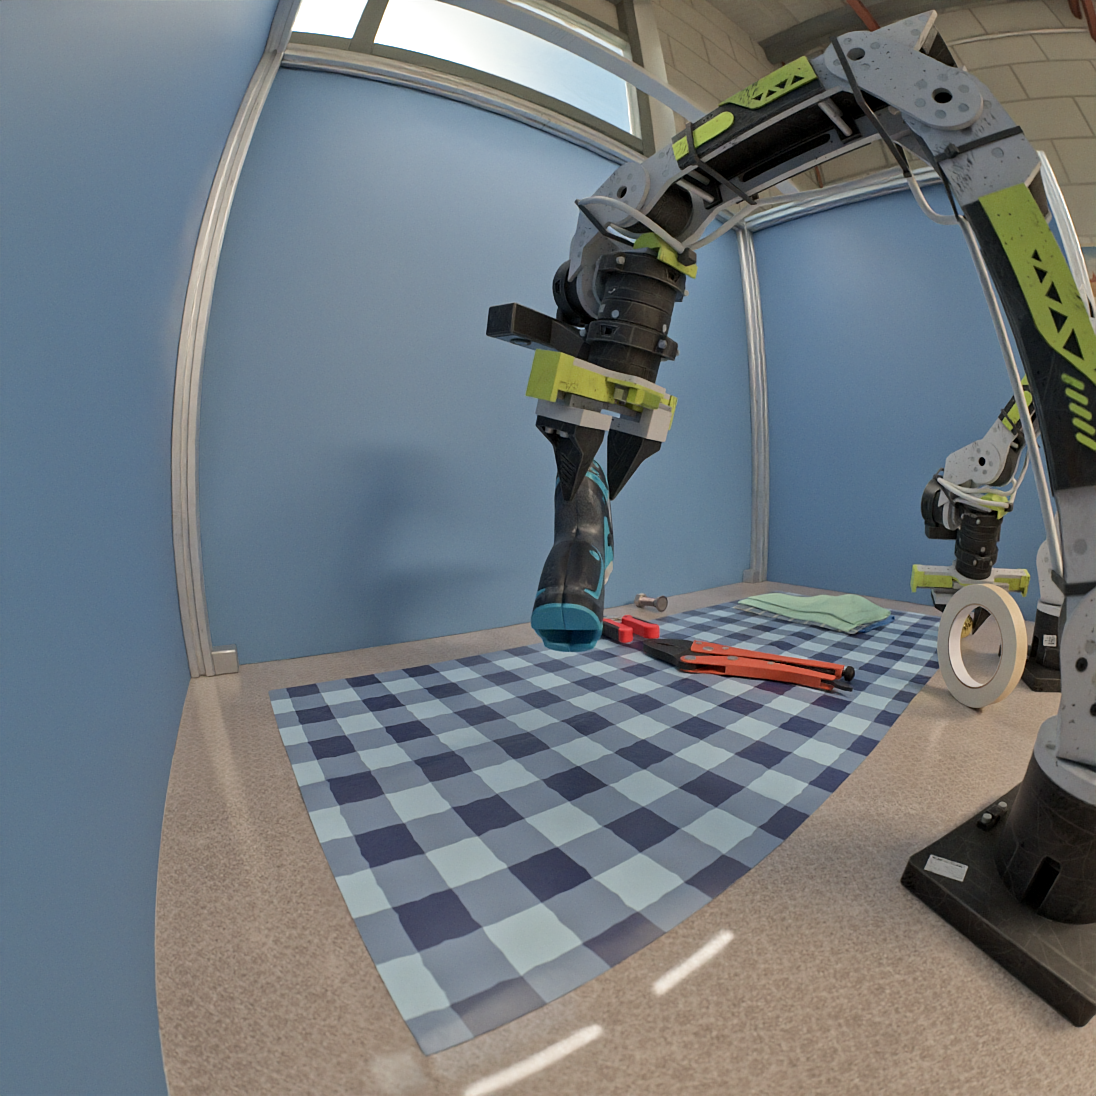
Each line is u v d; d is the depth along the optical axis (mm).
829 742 326
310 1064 88
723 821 249
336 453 540
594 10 845
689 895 192
